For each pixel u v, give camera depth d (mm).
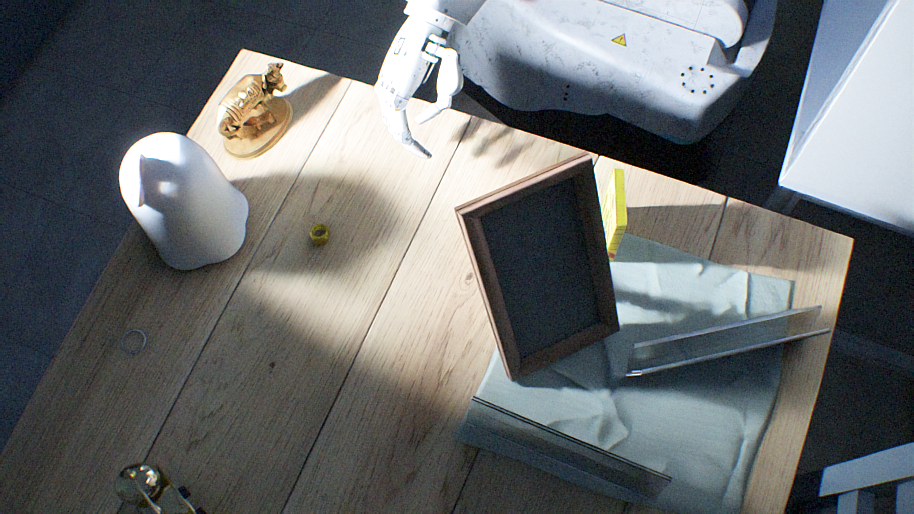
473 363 924
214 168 896
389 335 940
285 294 964
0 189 1901
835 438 1601
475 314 947
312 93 1079
